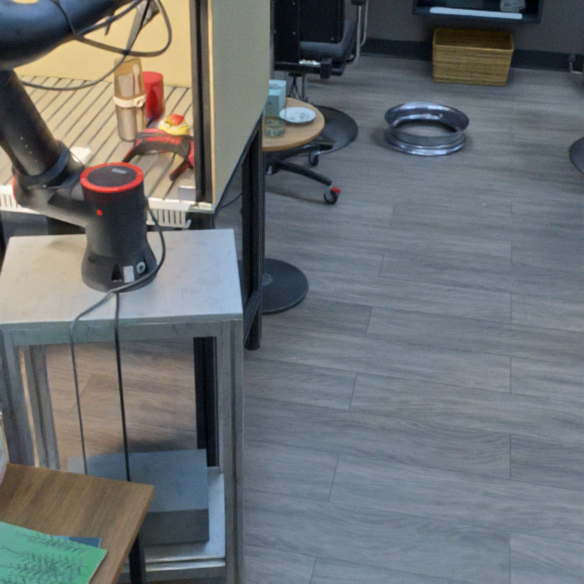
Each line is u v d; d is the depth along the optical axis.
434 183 4.051
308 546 2.385
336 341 3.103
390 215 3.813
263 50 2.536
